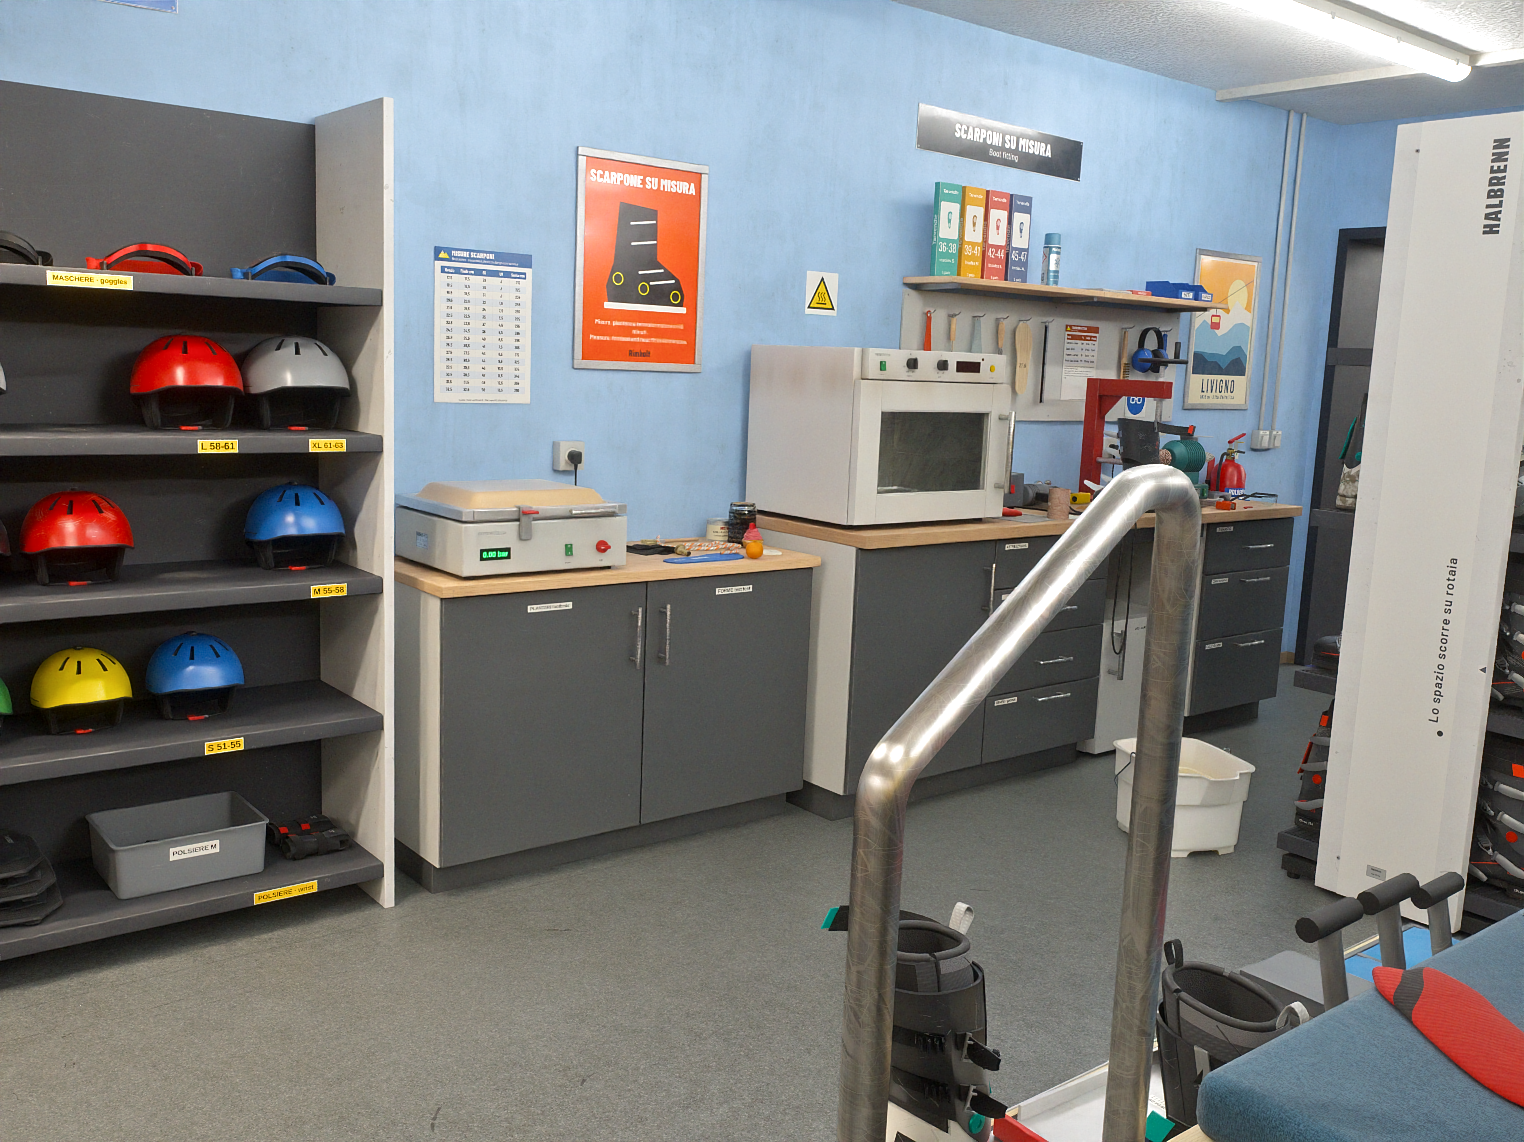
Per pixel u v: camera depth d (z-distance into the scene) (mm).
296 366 3126
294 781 3611
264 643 3506
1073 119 5193
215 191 3269
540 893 3507
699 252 4179
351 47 3433
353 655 3426
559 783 3583
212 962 3044
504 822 3494
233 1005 2853
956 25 4736
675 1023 2856
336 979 2988
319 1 3367
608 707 3647
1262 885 3774
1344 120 6266
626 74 3941
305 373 3130
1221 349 6026
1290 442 6514
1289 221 6229
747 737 3975
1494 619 3325
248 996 2894
